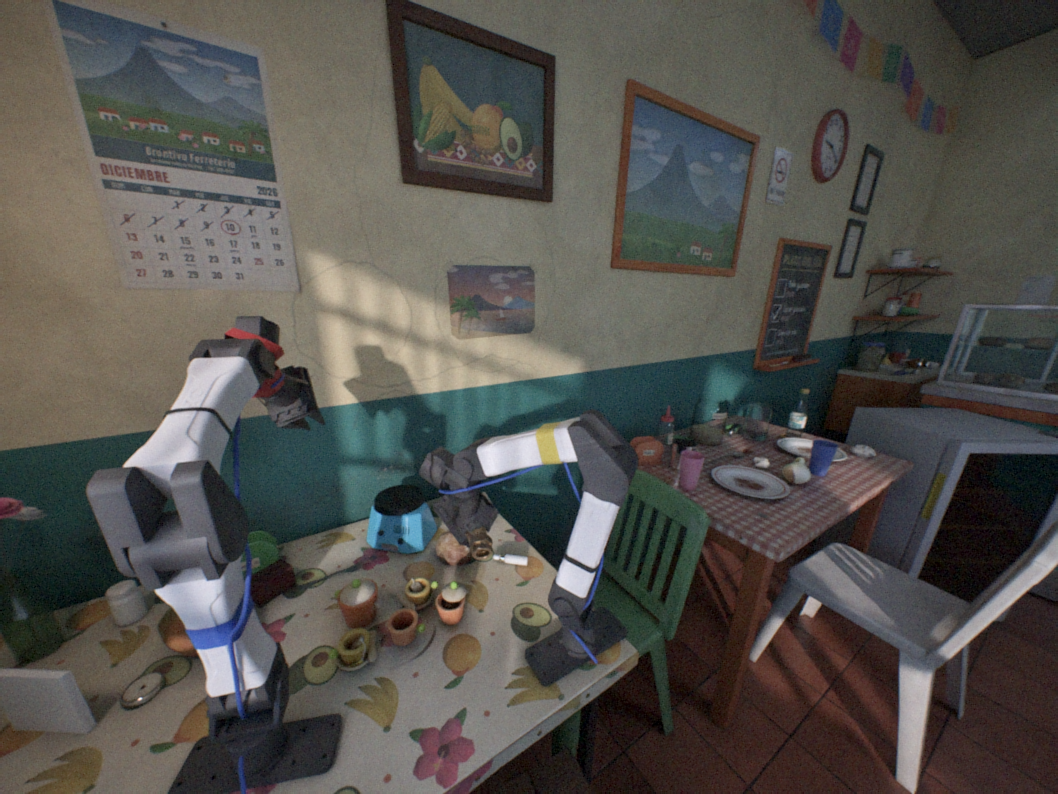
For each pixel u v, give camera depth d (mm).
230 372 462
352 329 930
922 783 1069
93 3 601
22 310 647
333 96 791
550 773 734
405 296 976
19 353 658
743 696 1301
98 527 776
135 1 623
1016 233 2457
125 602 707
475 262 1051
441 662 647
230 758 475
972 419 1602
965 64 2438
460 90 912
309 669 635
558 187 1126
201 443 384
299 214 814
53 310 666
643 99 1197
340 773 497
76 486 742
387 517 922
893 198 2402
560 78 1040
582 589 601
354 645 649
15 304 641
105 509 335
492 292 1102
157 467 355
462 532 741
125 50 631
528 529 1448
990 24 2189
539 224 1125
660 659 1090
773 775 1086
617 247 1287
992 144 2485
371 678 620
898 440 1576
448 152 935
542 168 1078
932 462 1445
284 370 683
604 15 1058
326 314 892
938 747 1154
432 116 895
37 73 592
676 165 1345
